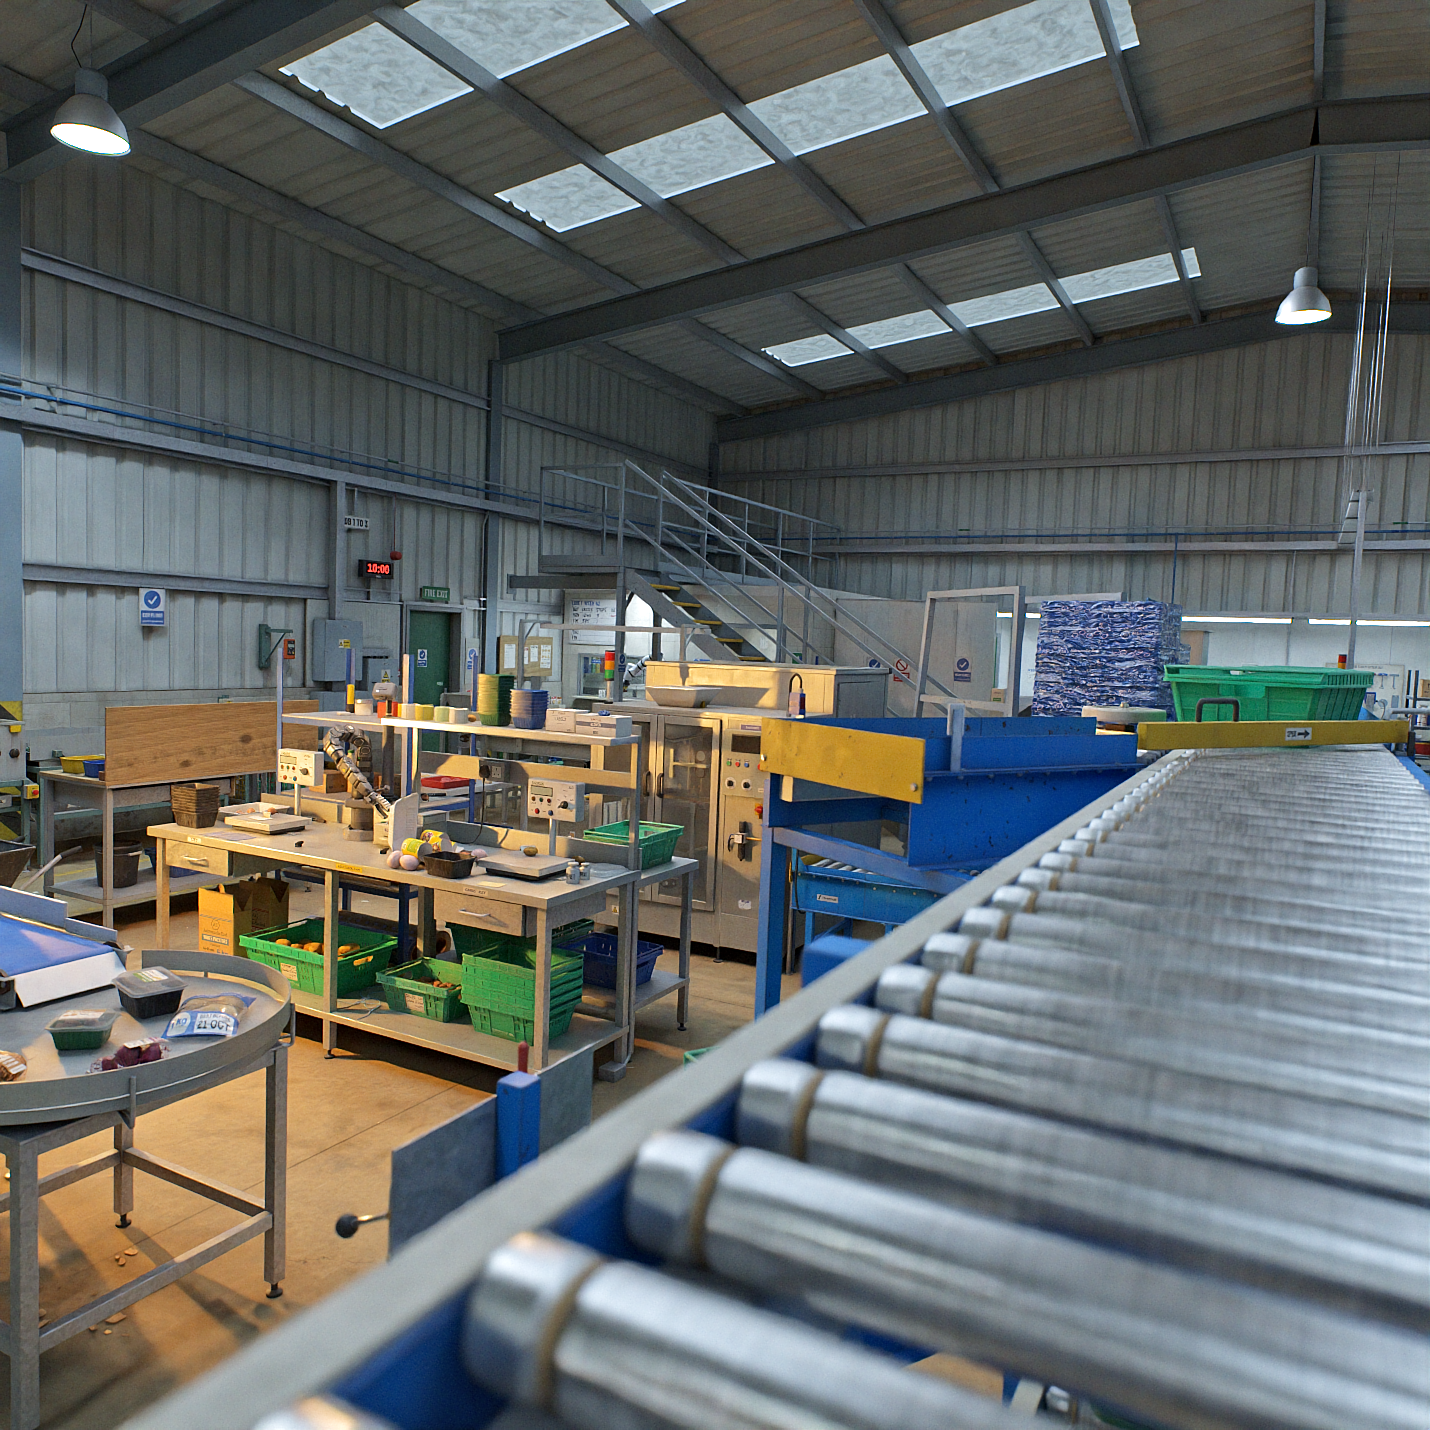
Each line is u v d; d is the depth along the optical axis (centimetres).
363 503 1162.2
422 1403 36.6
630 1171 47.8
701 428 1778.5
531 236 1071.5
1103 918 94.5
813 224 1109.3
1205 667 291.4
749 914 608.6
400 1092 429.7
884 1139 51.0
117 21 702.1
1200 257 1268.3
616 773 453.2
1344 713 306.2
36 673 871.6
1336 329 1375.3
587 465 1193.5
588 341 1261.3
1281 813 160.1
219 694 1013.0
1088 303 1399.9
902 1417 30.8
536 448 1407.9
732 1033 508.6
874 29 761.7
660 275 1215.7
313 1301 294.5
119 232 910.0
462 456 1291.5
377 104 849.9
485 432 1320.1
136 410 930.3
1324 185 1090.6
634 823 449.3
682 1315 34.8
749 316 1363.6
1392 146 879.9
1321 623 1328.5
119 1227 326.5
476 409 1307.5
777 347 1500.4
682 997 508.5
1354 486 1395.2
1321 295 937.2
